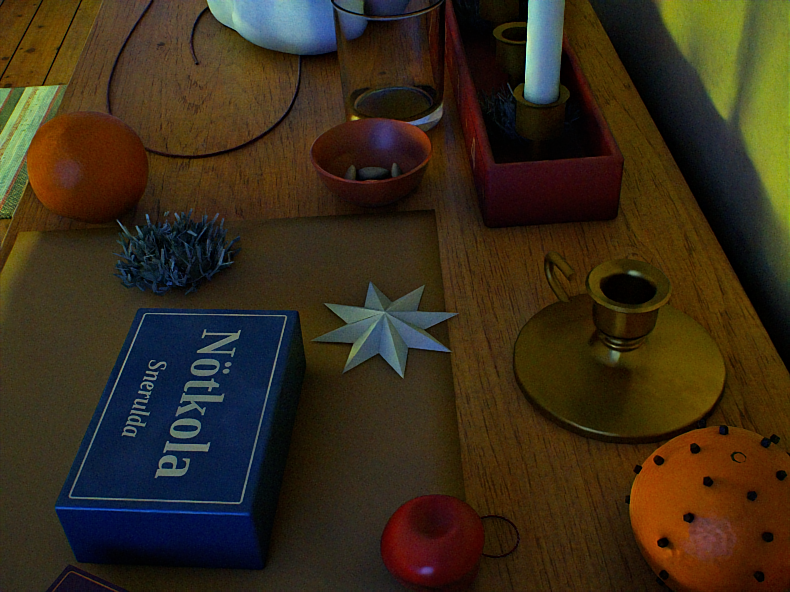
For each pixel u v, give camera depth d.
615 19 0.880
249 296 0.574
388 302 0.558
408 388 0.510
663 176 0.654
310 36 0.786
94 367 0.532
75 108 0.762
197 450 0.430
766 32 0.559
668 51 0.737
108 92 0.776
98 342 0.548
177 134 0.724
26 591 0.424
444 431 0.486
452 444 0.479
